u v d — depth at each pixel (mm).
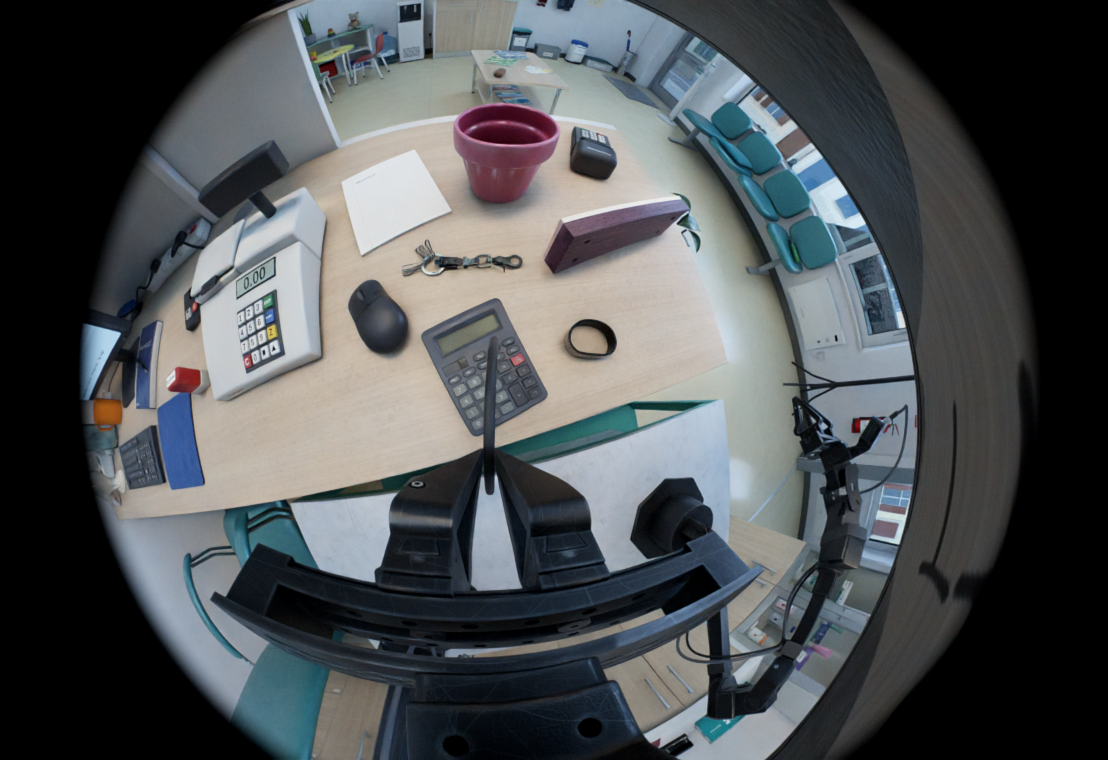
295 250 163
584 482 420
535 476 90
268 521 257
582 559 55
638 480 452
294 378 206
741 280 1637
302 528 246
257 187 79
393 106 886
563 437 853
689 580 56
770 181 1290
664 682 359
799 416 283
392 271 260
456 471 87
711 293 1473
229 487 132
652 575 51
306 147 166
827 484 223
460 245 290
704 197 1664
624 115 1559
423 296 272
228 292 120
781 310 1857
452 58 1061
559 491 76
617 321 346
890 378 782
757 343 1610
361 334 219
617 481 439
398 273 263
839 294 1216
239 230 104
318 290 217
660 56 1280
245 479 152
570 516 65
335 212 229
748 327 1586
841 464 202
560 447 793
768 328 1705
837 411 1449
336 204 229
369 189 243
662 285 381
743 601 593
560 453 442
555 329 318
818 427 238
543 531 62
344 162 228
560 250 274
